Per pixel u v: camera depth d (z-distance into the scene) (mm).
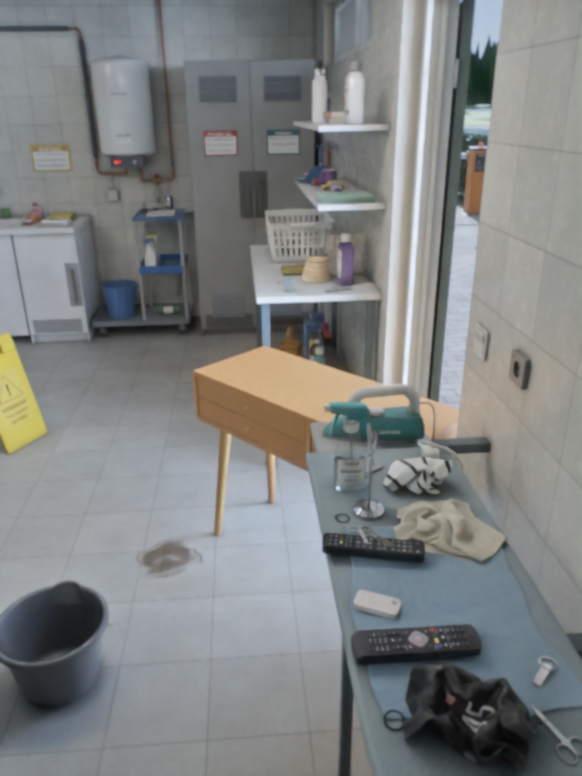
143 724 1907
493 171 1605
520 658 984
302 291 2986
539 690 929
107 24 4730
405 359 2898
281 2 4760
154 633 2239
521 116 1436
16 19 4673
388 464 1526
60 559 2615
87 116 4966
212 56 4868
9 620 2013
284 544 2689
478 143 11172
